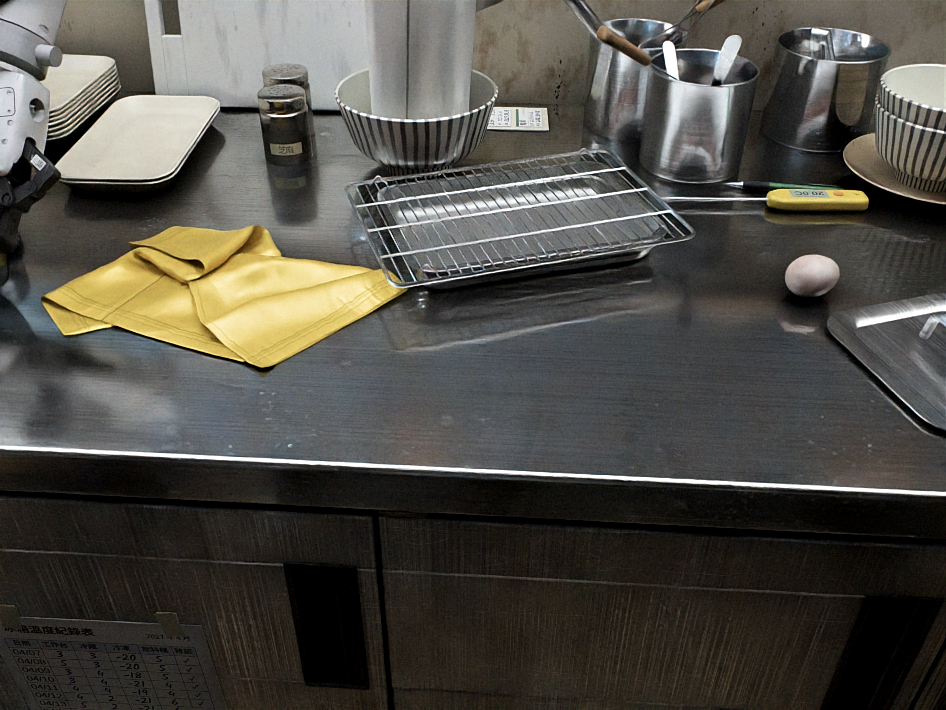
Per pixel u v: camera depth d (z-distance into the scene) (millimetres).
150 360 783
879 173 1071
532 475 675
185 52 1209
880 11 1175
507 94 1274
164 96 1204
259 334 806
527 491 681
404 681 860
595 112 1166
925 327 807
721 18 1193
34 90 828
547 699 863
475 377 767
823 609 759
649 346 805
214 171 1084
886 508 668
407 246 940
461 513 701
